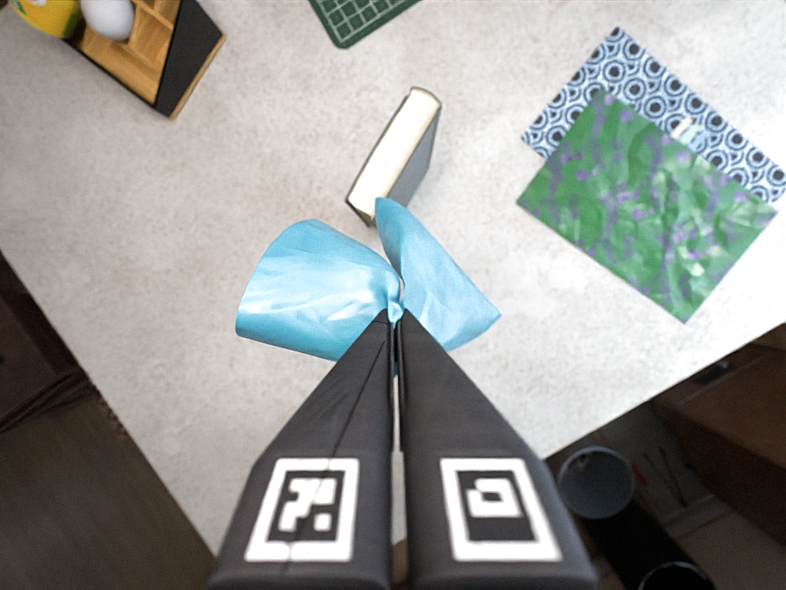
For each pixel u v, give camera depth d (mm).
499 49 528
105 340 610
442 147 545
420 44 535
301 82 552
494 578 54
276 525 59
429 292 180
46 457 1655
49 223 600
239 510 63
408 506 70
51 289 609
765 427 951
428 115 333
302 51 548
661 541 1171
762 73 507
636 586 1113
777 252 525
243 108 561
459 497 63
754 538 1263
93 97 576
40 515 1683
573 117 528
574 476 1451
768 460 878
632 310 546
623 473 1280
